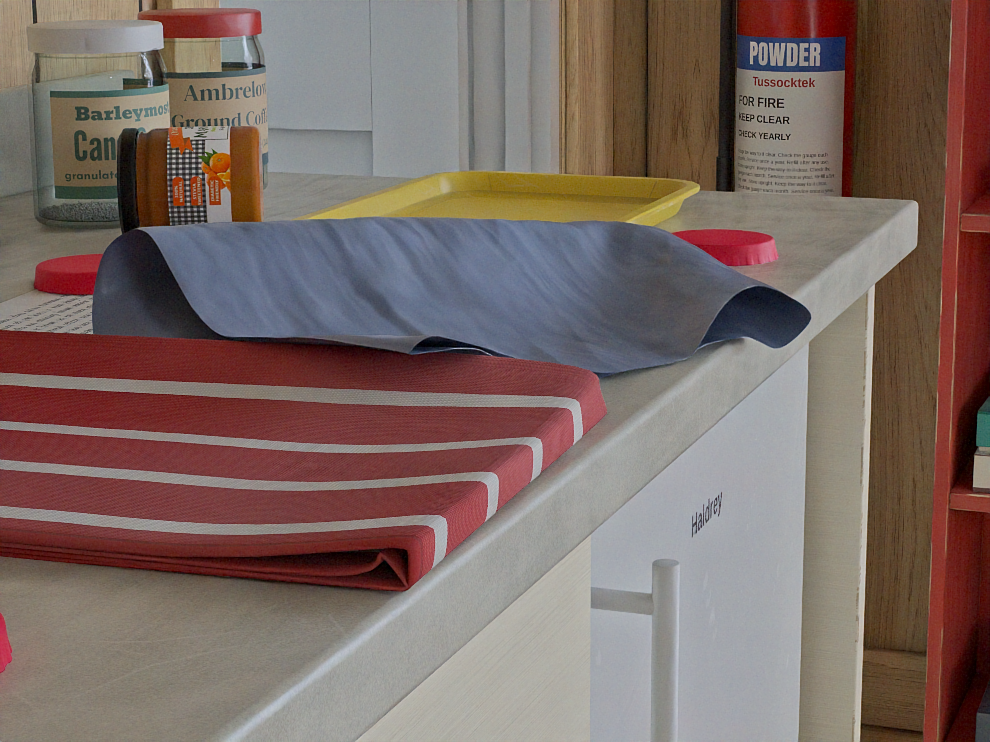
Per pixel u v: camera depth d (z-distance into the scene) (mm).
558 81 2480
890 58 2670
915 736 2820
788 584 1343
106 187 1266
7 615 601
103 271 903
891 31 2662
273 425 780
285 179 1488
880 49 2672
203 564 633
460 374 809
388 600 612
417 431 762
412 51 2454
